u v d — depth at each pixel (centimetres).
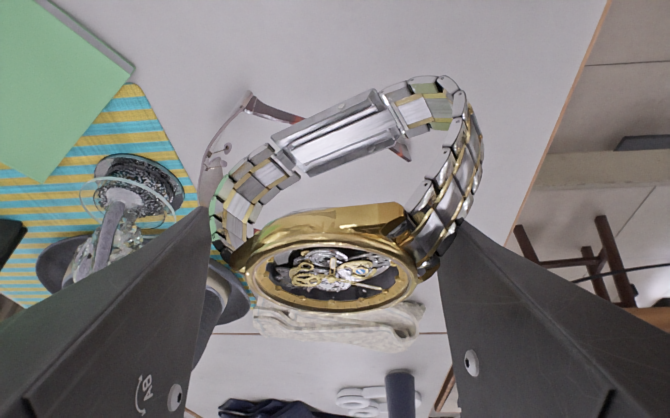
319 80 26.2
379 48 24.3
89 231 41.1
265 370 77.0
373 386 83.0
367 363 71.2
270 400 95.8
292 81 26.3
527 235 160.8
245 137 30.4
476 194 34.4
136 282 7.2
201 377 83.0
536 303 6.5
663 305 76.6
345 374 77.0
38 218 39.7
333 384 82.9
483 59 24.5
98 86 25.9
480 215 36.7
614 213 147.8
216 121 29.2
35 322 5.9
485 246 8.6
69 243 42.6
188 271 9.6
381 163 31.9
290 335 57.7
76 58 24.3
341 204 36.2
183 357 9.3
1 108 27.6
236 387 88.1
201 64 25.6
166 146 31.2
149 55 25.2
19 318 6.0
